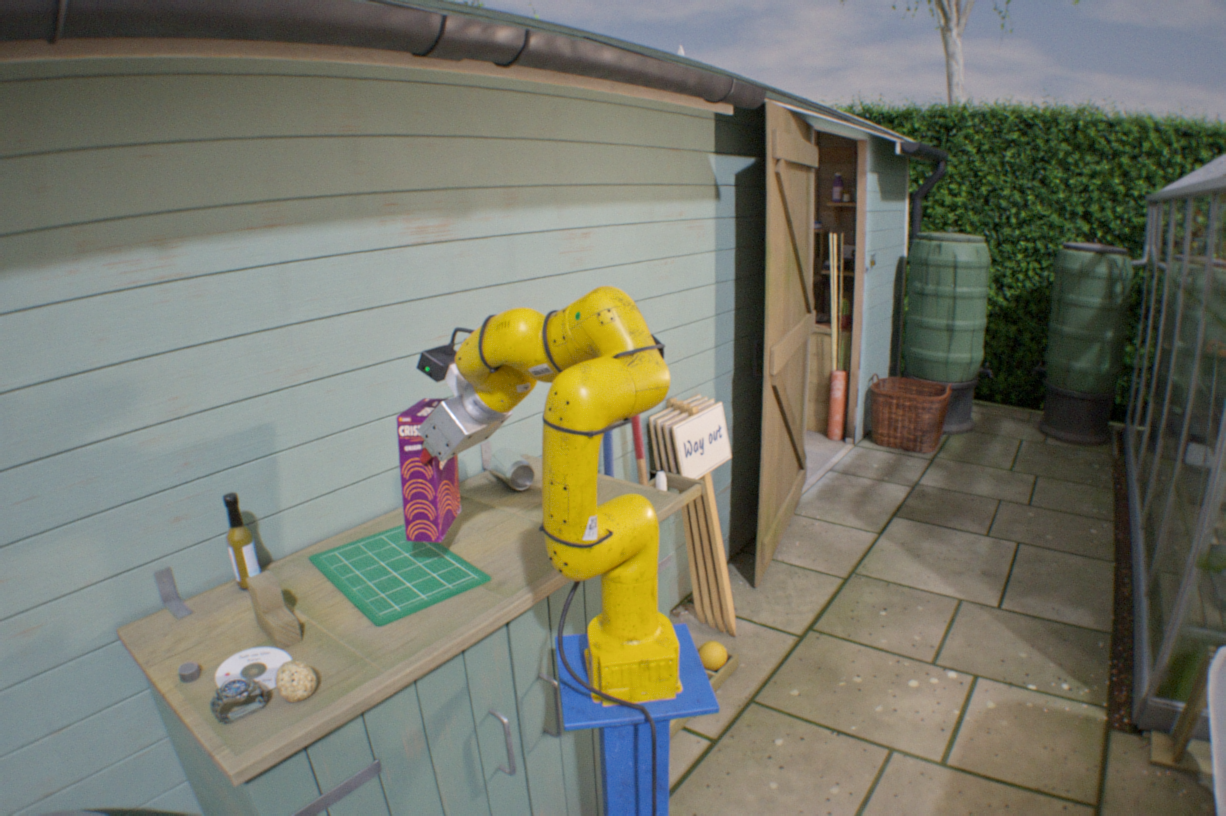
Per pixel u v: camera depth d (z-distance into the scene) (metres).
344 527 1.359
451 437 1.043
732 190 2.457
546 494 0.848
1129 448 3.595
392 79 1.285
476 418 1.063
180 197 0.990
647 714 0.917
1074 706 1.824
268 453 1.200
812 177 2.957
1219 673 1.091
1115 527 2.964
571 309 0.900
